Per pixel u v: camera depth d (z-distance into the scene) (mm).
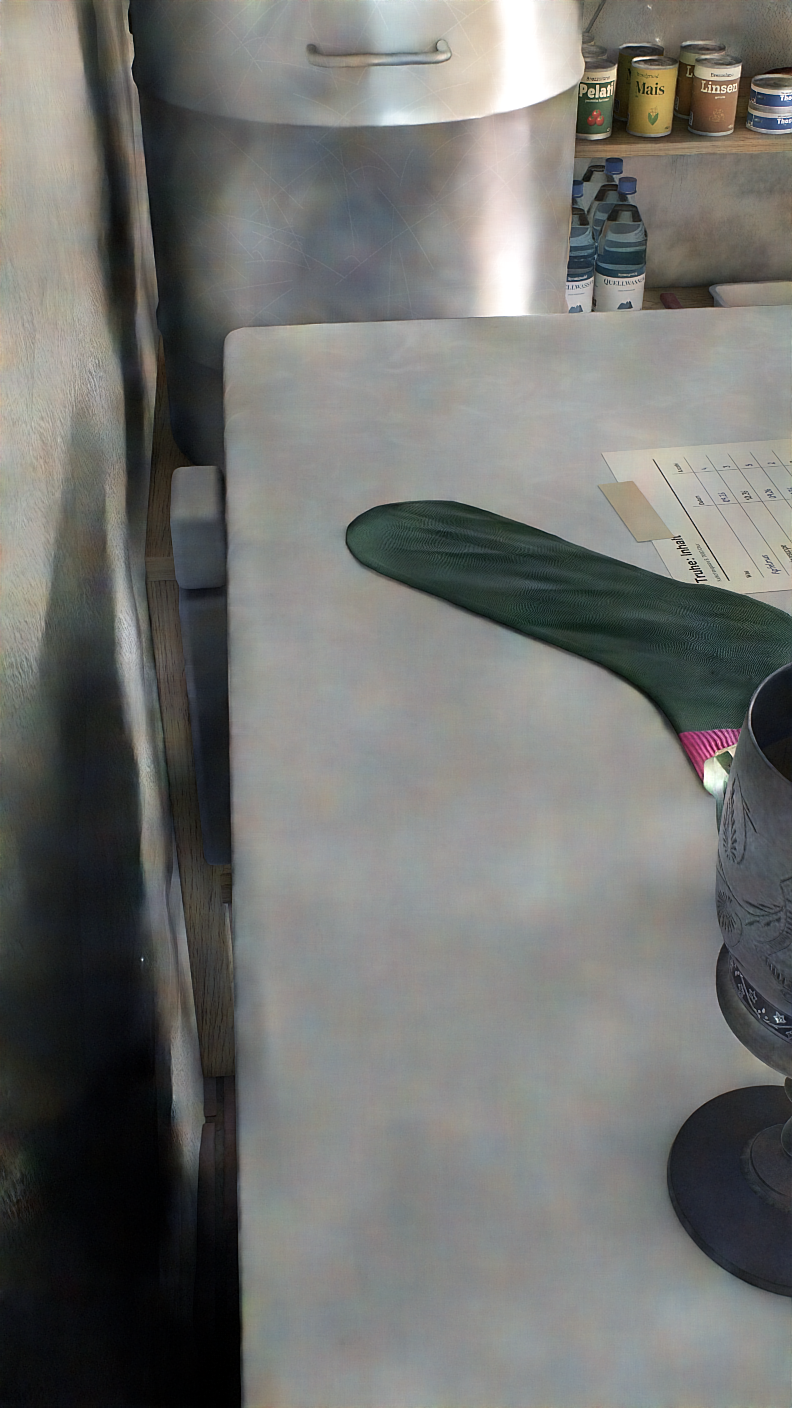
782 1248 419
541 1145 455
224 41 1065
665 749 610
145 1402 1040
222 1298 1372
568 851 561
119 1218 921
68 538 859
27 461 746
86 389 1015
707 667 652
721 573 718
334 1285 418
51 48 923
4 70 720
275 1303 415
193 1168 1466
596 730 620
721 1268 421
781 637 670
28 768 689
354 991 505
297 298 1154
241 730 626
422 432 840
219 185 1131
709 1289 416
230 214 1138
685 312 977
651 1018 495
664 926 529
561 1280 419
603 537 746
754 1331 406
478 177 1120
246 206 1128
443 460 813
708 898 540
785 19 2799
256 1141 459
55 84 945
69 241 929
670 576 717
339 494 783
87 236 1112
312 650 668
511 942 523
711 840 565
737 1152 442
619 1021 494
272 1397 394
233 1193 1458
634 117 2526
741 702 631
